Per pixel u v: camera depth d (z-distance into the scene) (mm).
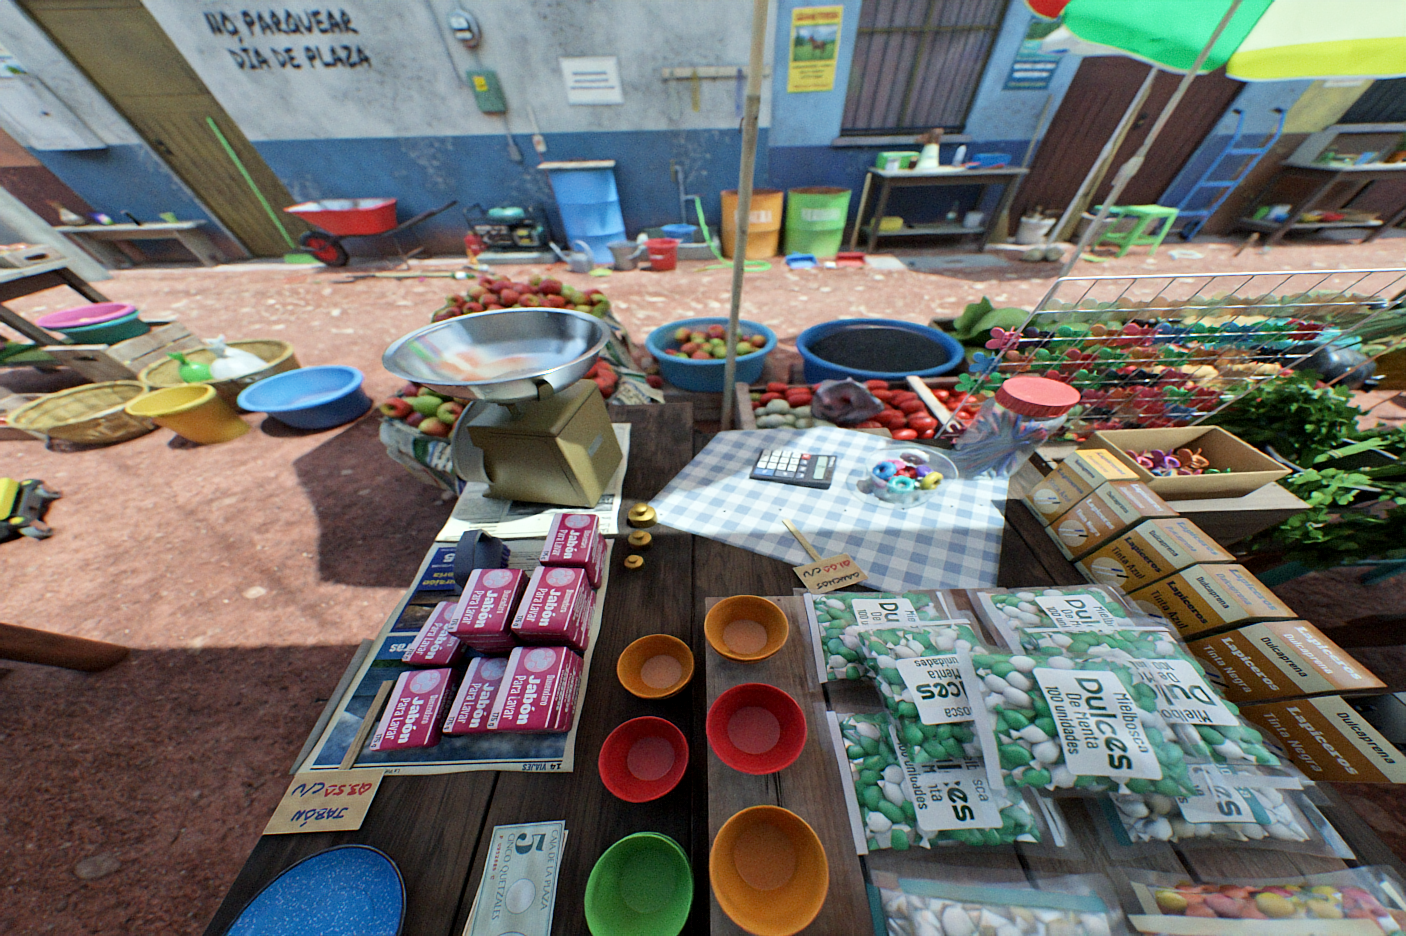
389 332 2978
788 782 383
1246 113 3706
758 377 1945
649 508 701
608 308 1811
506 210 3905
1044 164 4037
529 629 461
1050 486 672
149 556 1503
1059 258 3872
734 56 3327
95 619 1315
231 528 1596
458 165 3872
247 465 1882
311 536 1558
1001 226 4259
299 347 2815
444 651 525
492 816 423
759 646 460
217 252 4363
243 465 1881
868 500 745
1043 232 4254
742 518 719
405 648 557
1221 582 452
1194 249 4128
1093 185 4196
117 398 2154
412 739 452
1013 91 3544
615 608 596
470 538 601
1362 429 1916
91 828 929
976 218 4069
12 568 1471
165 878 865
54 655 1097
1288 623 416
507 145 3759
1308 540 828
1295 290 3246
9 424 1839
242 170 3826
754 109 1029
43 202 4030
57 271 2077
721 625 471
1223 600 445
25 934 809
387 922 365
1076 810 364
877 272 3799
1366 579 1327
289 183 3954
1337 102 3660
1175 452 828
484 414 603
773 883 332
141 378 2016
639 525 698
